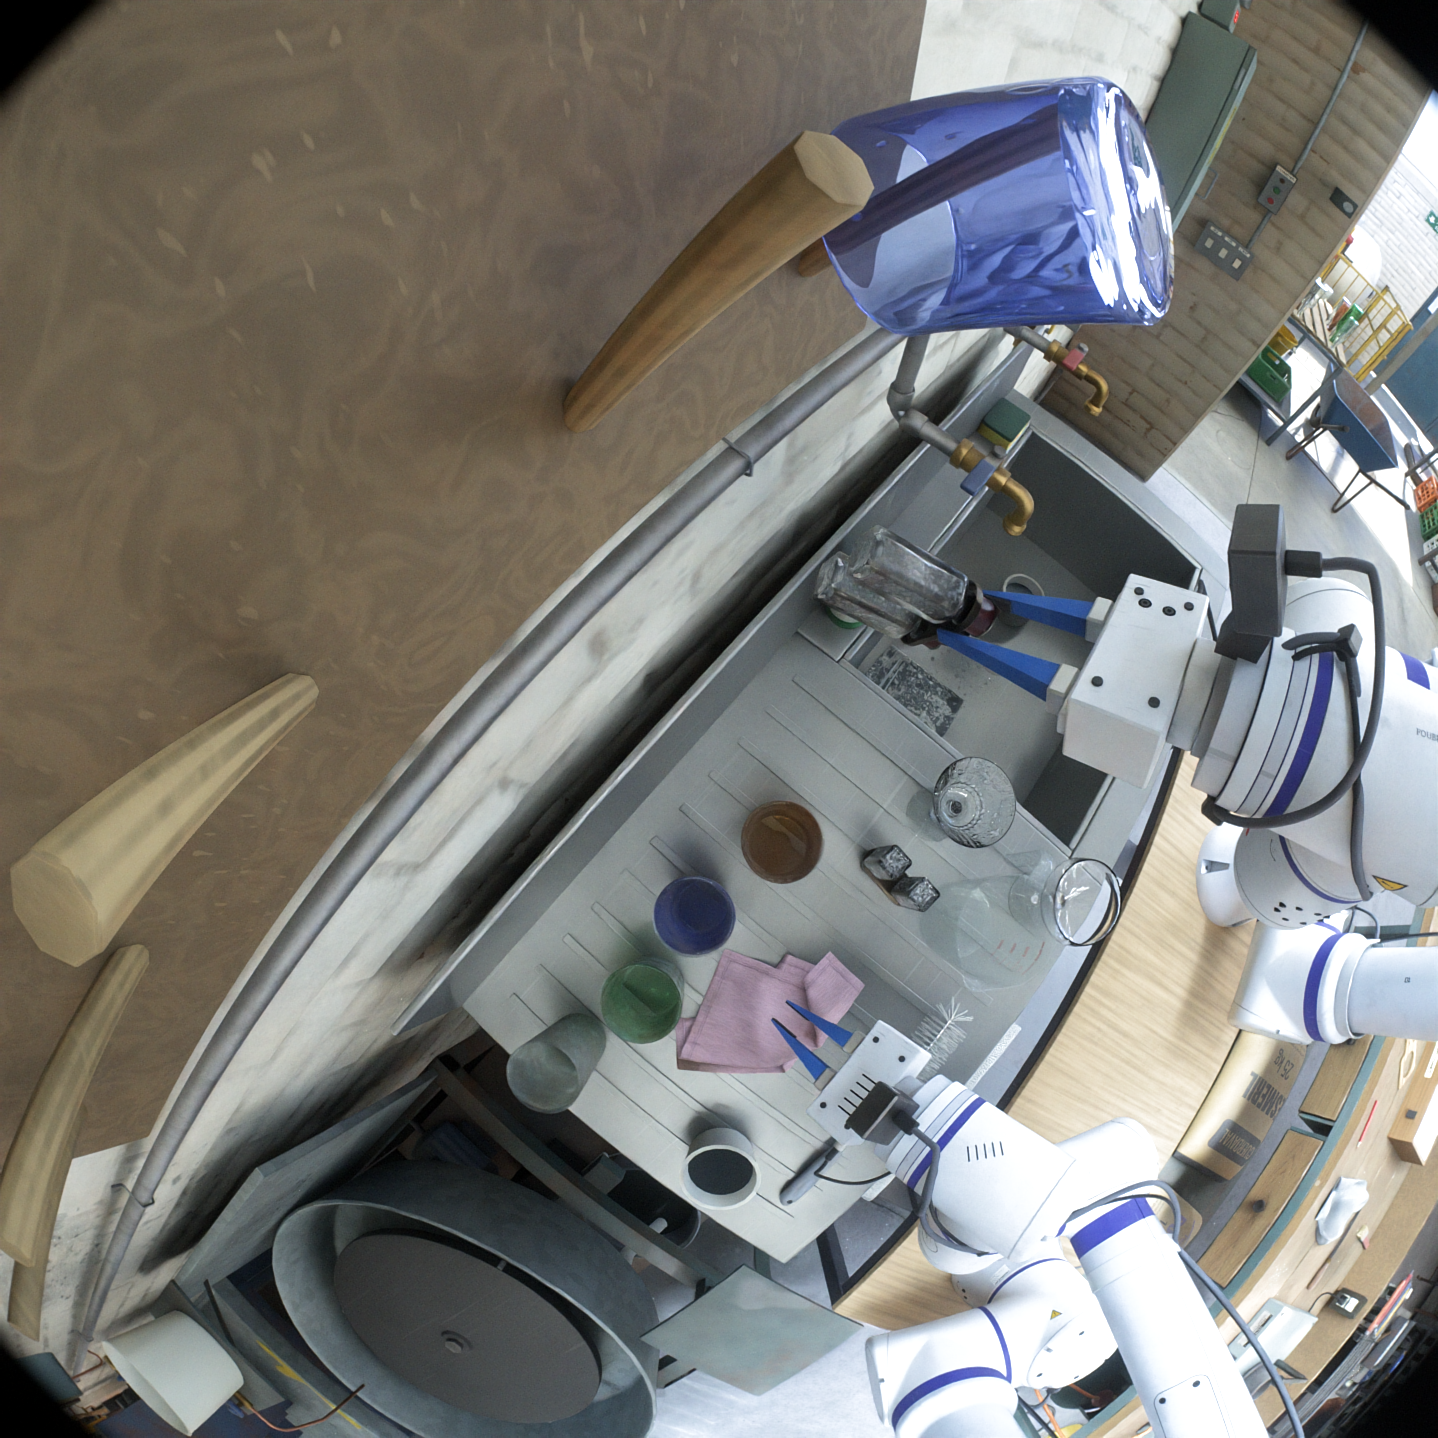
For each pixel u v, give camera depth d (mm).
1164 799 797
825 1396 964
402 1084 928
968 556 1039
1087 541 931
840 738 693
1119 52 232
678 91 84
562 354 135
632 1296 569
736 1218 531
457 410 122
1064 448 823
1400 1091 436
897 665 972
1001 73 209
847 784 677
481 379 121
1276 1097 929
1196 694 209
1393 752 121
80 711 73
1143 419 1642
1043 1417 783
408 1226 642
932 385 692
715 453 391
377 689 167
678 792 680
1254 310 943
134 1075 128
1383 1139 406
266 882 168
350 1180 625
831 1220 525
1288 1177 528
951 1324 422
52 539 51
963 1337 389
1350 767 130
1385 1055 490
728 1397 978
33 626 54
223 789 69
